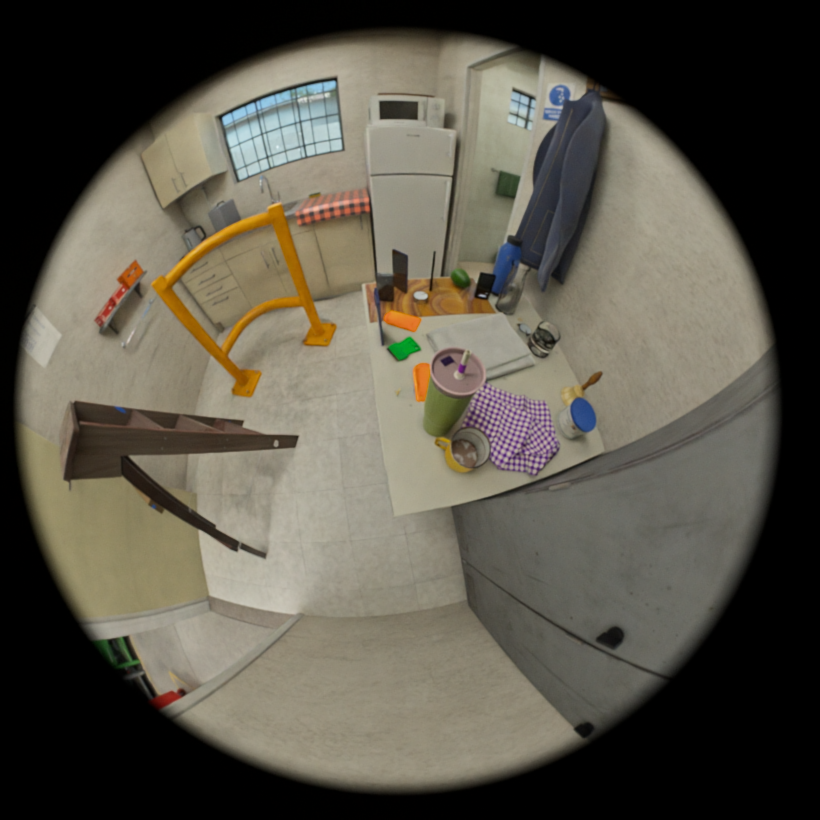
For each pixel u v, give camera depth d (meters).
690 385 0.192
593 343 0.519
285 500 1.138
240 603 0.814
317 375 1.486
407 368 0.609
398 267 0.667
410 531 1.077
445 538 1.055
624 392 0.425
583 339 0.560
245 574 0.915
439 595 0.914
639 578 0.092
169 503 0.426
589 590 0.166
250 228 0.742
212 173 0.543
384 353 0.632
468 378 0.335
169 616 0.391
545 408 0.538
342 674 0.368
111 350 0.506
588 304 0.491
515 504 0.418
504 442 0.505
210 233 1.139
